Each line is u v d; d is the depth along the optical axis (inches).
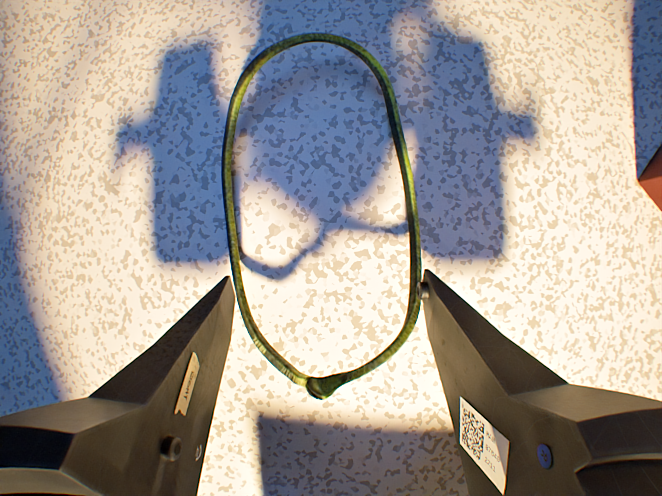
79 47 5.74
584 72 5.33
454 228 5.35
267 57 4.81
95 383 5.49
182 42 5.63
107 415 2.24
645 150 5.23
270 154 5.49
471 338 3.27
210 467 5.37
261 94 5.53
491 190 5.34
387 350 4.09
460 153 5.38
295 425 5.34
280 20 5.57
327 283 5.40
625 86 5.29
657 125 5.23
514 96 5.37
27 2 5.85
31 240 5.64
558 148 5.31
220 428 5.38
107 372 5.49
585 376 5.16
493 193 5.34
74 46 5.75
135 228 5.54
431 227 5.36
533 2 5.41
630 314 5.15
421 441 5.25
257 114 5.52
